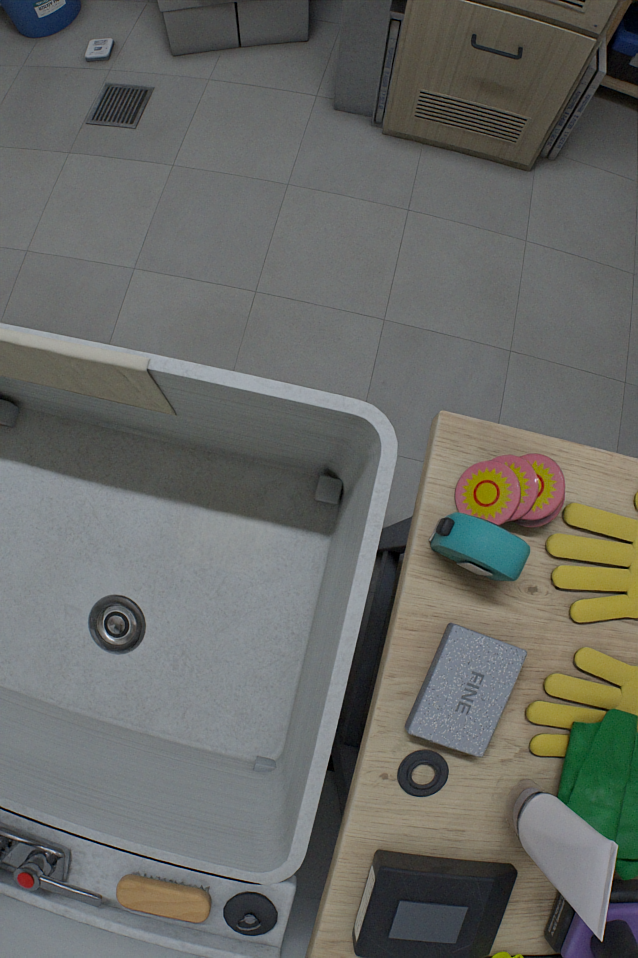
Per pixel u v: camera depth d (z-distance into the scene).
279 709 0.877
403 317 1.551
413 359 1.535
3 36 1.654
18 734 0.711
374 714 0.543
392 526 1.162
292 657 0.890
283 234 1.571
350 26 1.311
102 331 1.508
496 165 1.640
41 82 1.624
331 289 1.553
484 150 1.591
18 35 1.655
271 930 0.535
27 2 1.471
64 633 0.876
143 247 1.548
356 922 0.493
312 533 0.920
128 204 1.566
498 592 0.565
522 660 0.531
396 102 1.481
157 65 1.647
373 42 1.352
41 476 0.911
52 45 1.650
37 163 1.577
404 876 0.476
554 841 0.416
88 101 1.617
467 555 0.506
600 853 0.361
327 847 0.874
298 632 0.896
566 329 1.571
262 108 1.633
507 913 0.513
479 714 0.522
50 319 1.506
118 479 0.917
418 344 1.542
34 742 0.705
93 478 0.915
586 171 1.656
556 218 1.623
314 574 0.911
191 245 1.555
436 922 0.466
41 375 0.735
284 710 0.877
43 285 1.520
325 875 0.773
